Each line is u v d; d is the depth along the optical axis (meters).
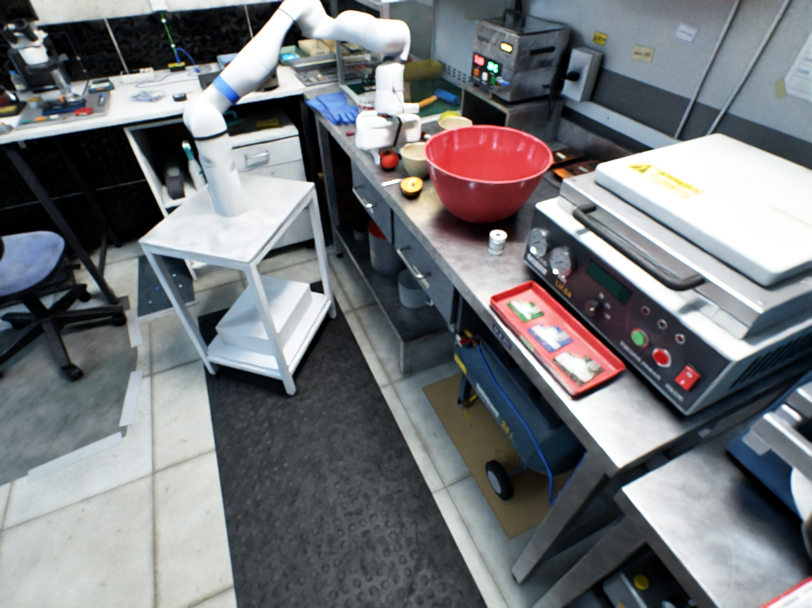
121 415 1.603
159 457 1.479
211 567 1.231
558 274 0.757
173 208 2.109
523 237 0.956
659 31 0.971
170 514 1.340
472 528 1.293
